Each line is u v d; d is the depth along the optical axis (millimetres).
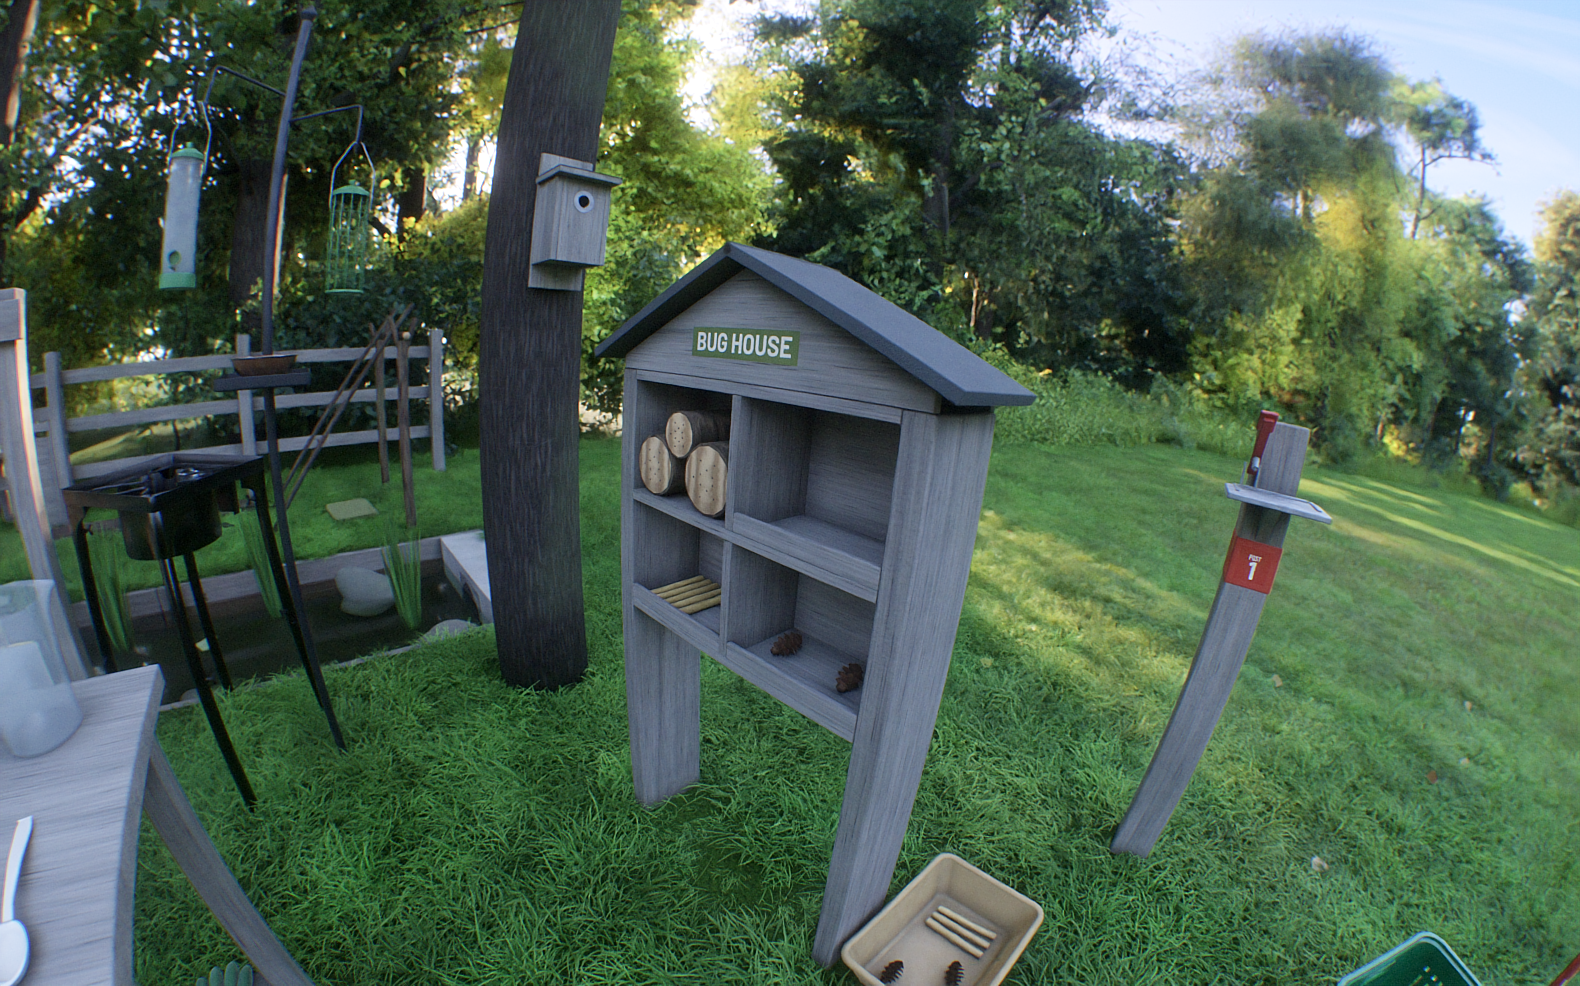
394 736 1202
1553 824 633
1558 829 599
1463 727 1281
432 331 3591
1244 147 12403
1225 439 11909
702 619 986
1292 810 1122
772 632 948
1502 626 2192
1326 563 3547
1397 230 10952
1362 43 9687
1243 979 680
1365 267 12296
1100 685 1882
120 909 131
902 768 769
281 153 730
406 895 785
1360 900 761
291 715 1113
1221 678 938
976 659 2079
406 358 2497
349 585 2123
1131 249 15724
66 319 2869
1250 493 817
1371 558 3816
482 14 3556
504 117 1179
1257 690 1803
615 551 2735
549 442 1429
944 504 637
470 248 6295
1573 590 2879
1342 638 2184
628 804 1198
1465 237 14016
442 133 3262
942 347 657
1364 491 9509
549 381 1386
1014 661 2085
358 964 592
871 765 694
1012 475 5864
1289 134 11963
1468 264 14780
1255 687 1836
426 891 807
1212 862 1011
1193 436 11960
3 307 404
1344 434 13855
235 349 3427
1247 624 898
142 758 252
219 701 1067
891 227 9903
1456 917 577
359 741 1165
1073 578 2968
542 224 1184
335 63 3455
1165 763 1024
